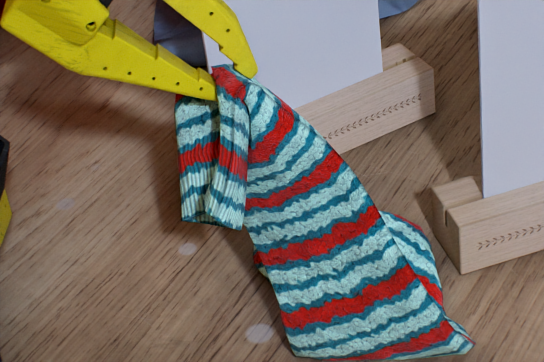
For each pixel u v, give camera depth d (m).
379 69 0.778
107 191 0.763
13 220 0.749
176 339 0.663
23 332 0.677
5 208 0.636
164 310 0.681
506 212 0.670
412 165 0.758
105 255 0.718
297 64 0.744
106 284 0.700
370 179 0.751
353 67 0.767
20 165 0.789
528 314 0.656
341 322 0.611
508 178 0.679
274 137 0.566
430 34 0.865
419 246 0.677
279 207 0.603
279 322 0.667
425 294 0.591
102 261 0.715
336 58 0.757
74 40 0.535
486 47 0.630
